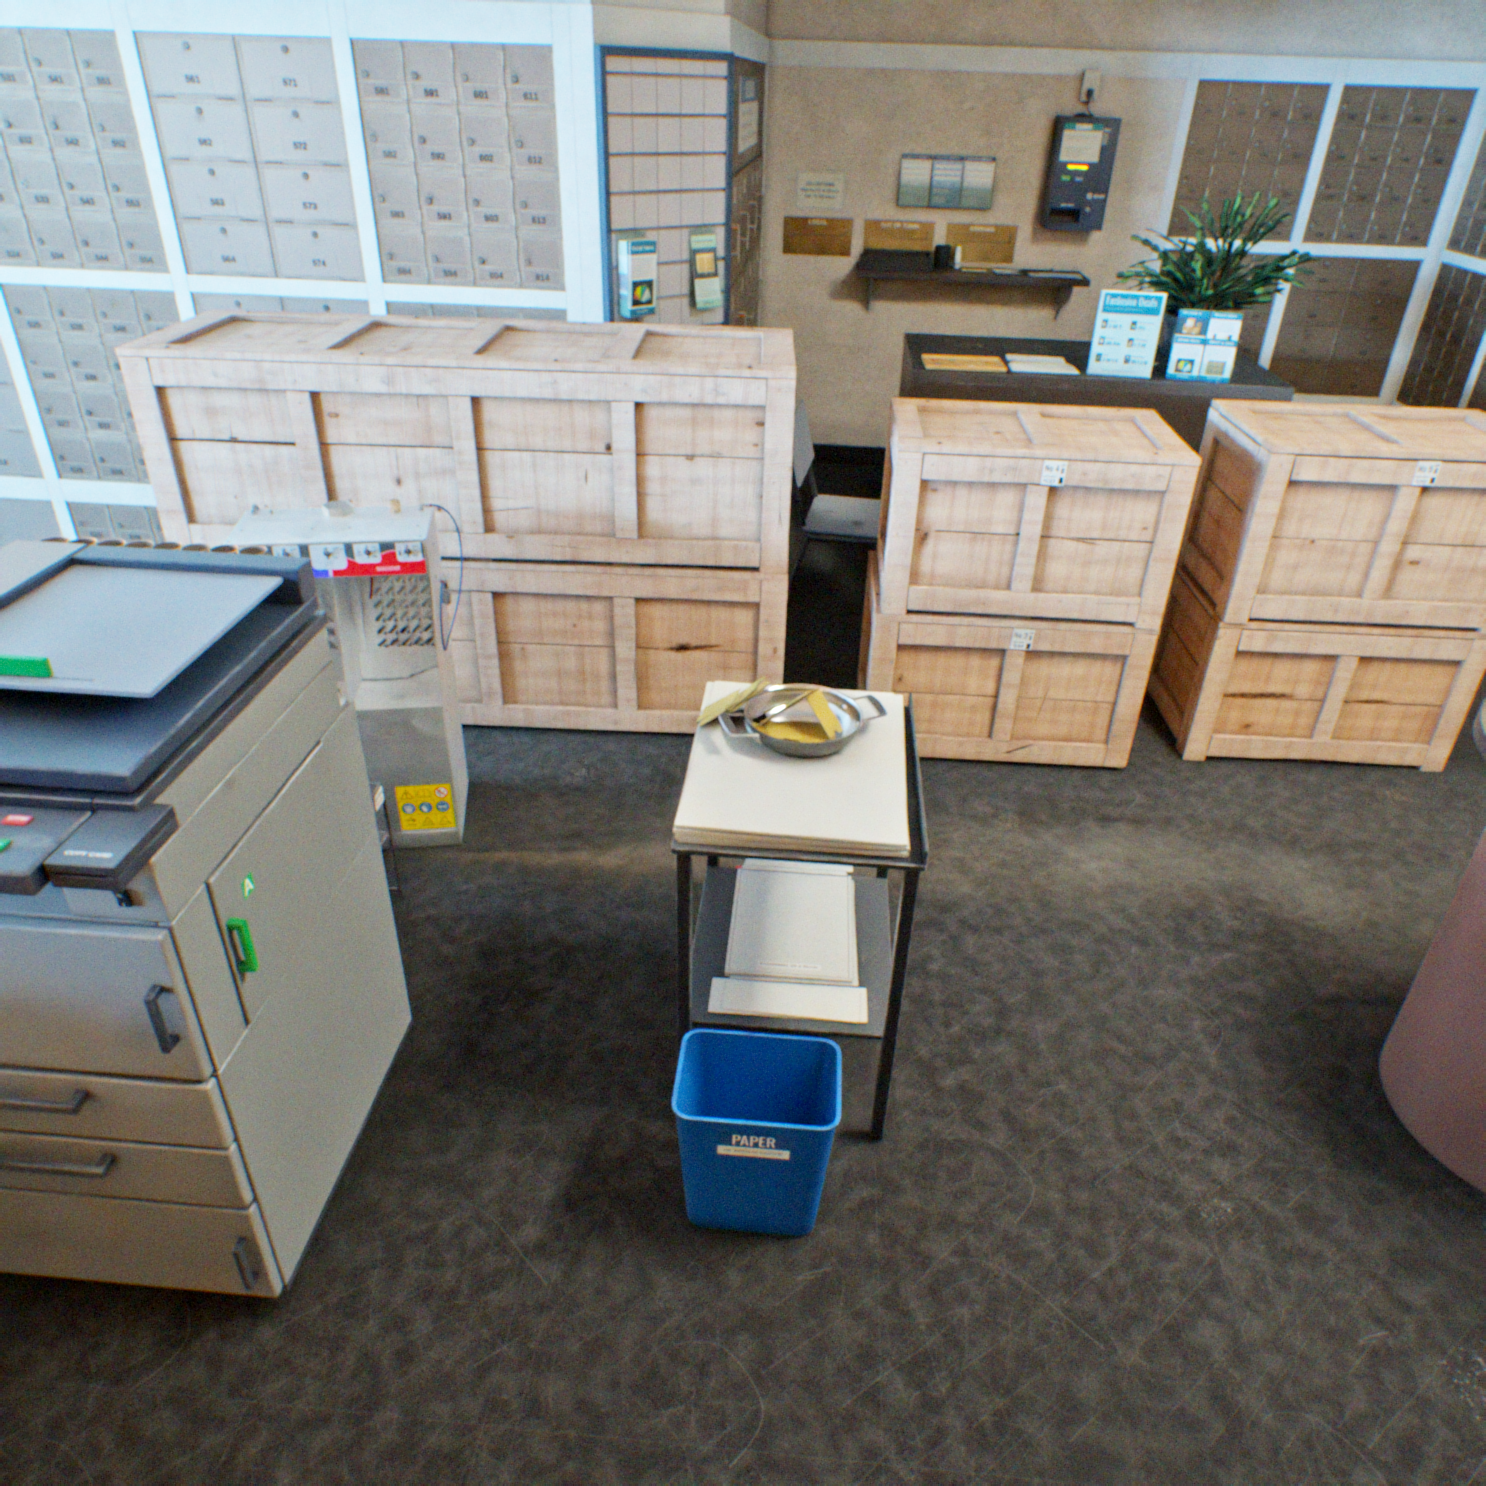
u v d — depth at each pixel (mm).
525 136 3216
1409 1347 1812
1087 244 5309
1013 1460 1644
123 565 1671
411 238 3385
